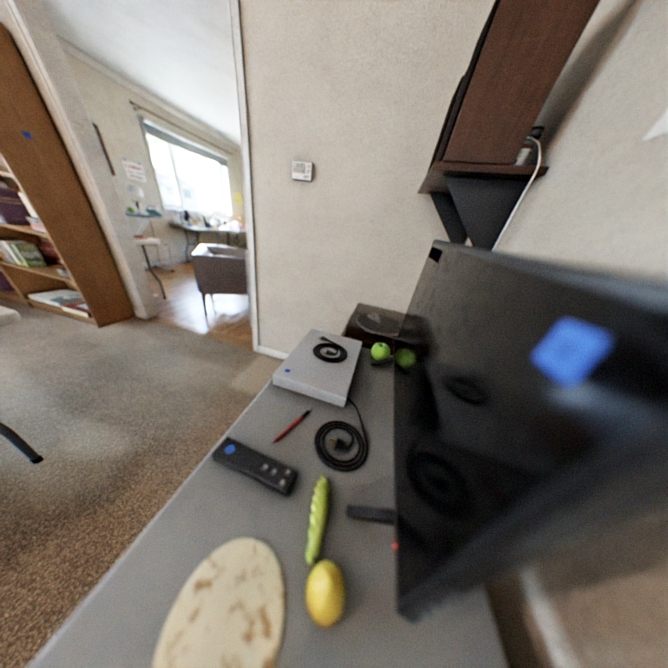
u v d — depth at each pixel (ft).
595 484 0.367
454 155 2.124
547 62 1.781
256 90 3.780
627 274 0.420
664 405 0.315
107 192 5.806
